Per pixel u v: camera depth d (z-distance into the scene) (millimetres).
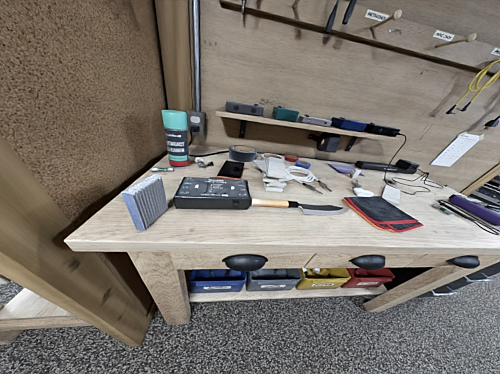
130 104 429
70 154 286
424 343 838
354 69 616
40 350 627
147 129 528
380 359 756
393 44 561
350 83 645
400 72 635
